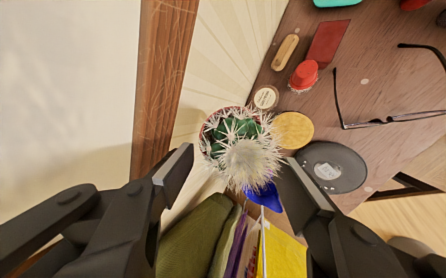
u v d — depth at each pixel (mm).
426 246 366
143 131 87
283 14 304
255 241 1096
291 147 228
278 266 607
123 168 98
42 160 58
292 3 293
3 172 51
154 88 80
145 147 95
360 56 259
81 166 73
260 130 68
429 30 220
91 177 80
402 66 238
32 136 53
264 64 343
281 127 230
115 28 59
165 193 53
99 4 52
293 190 59
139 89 77
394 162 266
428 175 745
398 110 250
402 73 240
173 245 240
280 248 691
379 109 261
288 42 272
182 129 162
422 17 221
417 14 222
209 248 249
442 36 216
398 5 229
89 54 56
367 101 267
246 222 1237
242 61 229
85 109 63
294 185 58
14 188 55
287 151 358
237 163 59
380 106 260
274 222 1253
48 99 51
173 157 63
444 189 731
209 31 126
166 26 69
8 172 52
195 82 142
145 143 94
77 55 53
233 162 55
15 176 54
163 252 228
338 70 278
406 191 389
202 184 391
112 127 77
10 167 52
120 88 72
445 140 696
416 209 370
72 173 71
